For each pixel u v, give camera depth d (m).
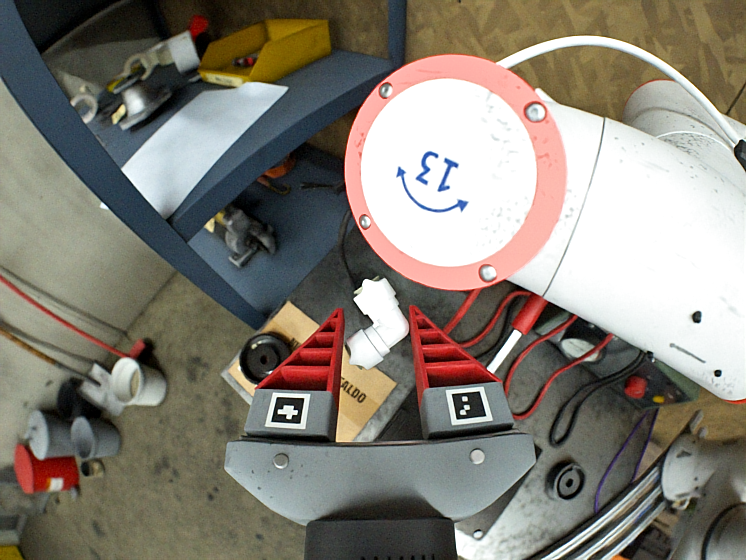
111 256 1.100
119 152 0.364
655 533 0.585
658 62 0.057
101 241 1.011
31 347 0.734
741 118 0.102
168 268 1.483
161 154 0.336
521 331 0.298
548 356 0.446
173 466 1.077
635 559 0.558
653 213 0.052
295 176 0.757
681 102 0.069
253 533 0.952
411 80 0.078
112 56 0.577
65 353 1.017
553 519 0.320
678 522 0.631
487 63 0.062
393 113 0.086
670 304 0.054
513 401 0.419
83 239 0.915
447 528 0.072
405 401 0.425
